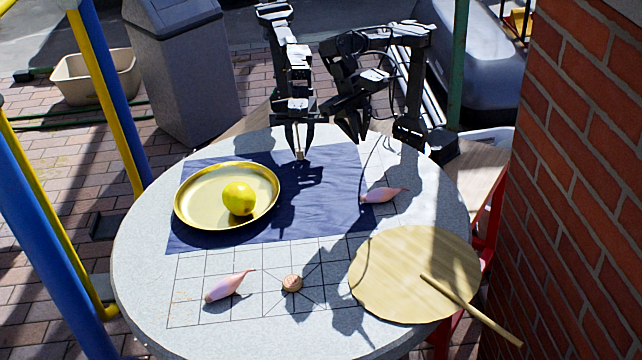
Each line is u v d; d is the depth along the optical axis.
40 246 1.304
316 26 3.899
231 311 1.021
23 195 1.227
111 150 2.842
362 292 1.024
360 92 1.194
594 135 0.836
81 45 1.758
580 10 0.834
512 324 1.309
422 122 1.481
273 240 1.161
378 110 2.913
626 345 0.815
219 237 1.184
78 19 1.713
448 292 0.996
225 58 2.665
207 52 2.580
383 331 0.956
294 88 1.334
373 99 3.010
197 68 2.578
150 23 2.378
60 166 2.766
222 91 2.735
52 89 3.480
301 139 1.462
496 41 2.750
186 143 2.755
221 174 1.358
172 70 2.492
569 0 0.863
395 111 2.890
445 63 2.747
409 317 0.968
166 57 2.449
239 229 1.198
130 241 1.202
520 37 3.097
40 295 2.075
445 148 1.604
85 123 3.093
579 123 0.877
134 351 1.833
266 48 3.677
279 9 1.525
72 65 3.404
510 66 2.572
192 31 2.478
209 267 1.117
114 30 4.201
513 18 3.227
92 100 3.240
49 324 1.959
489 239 1.850
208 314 1.021
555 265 1.030
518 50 2.675
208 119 2.748
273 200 1.256
